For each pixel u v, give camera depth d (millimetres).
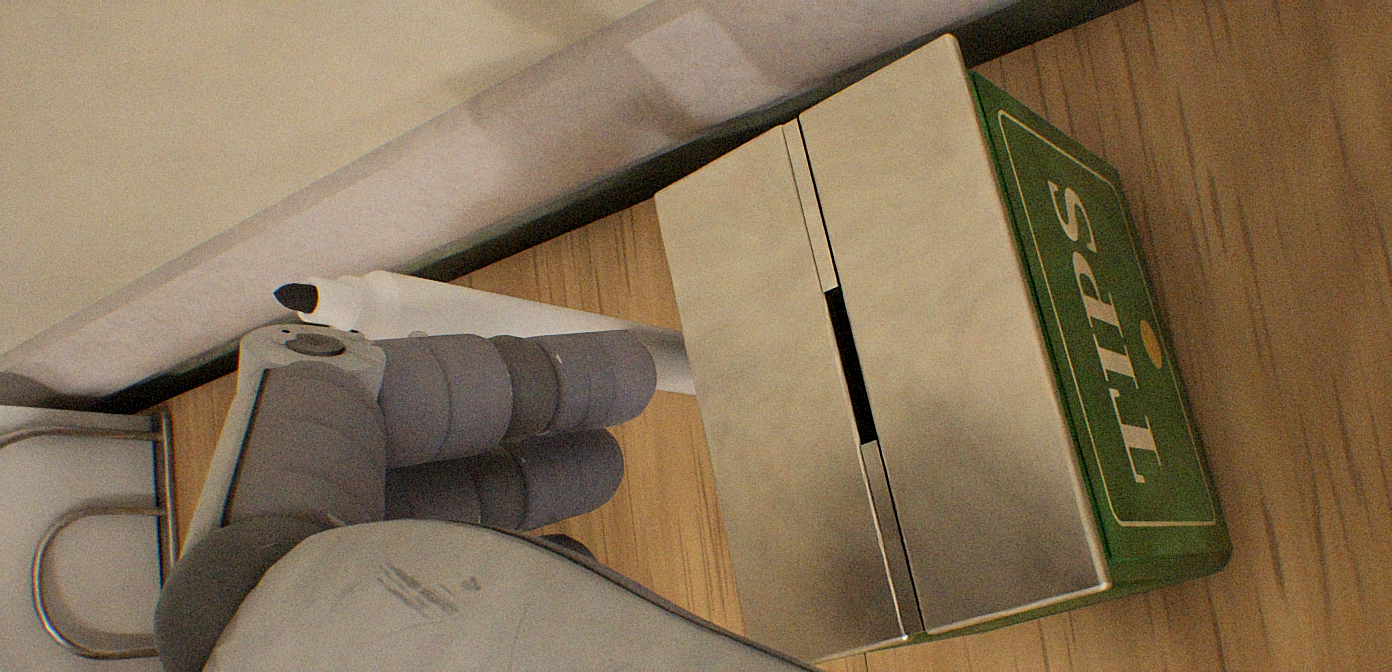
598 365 175
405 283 225
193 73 301
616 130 330
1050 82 303
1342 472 258
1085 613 289
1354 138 261
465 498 172
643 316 374
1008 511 205
